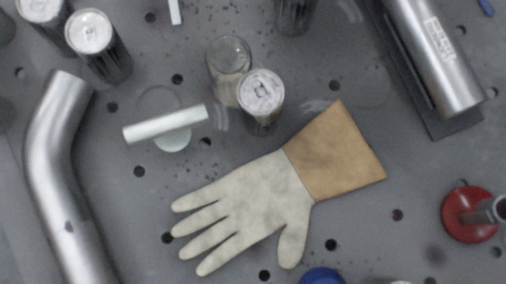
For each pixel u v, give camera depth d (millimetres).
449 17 918
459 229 852
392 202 875
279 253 857
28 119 849
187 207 864
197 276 859
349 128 881
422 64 835
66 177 832
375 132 891
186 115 741
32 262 862
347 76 904
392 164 883
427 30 824
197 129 892
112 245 865
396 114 895
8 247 1733
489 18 918
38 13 767
